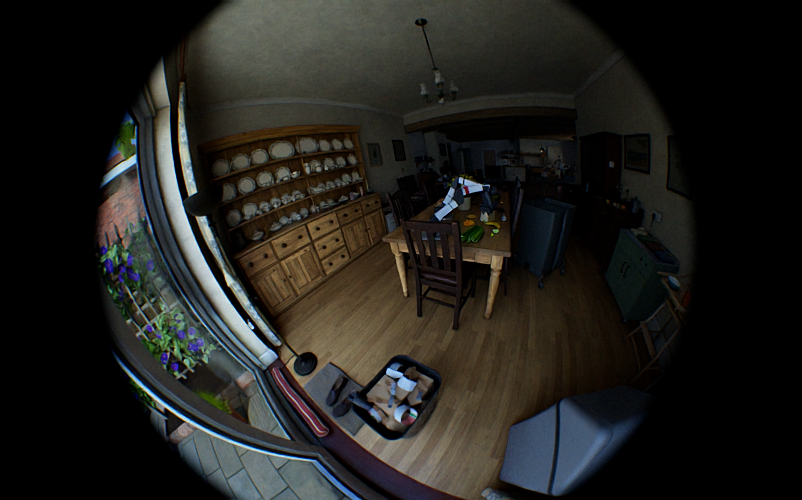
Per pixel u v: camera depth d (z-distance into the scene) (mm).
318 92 1943
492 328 1280
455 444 557
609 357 522
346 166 2810
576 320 982
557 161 6638
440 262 1552
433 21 759
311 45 865
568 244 2025
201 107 774
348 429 709
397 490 326
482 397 794
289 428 595
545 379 716
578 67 712
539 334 1054
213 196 566
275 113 1709
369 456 543
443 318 1525
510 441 435
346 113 2760
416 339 1372
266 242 1682
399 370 785
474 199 2238
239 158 1473
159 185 385
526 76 1583
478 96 2892
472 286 1577
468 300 1657
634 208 722
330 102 2389
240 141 1327
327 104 2365
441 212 1322
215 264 1052
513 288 1627
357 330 1563
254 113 1454
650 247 428
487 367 983
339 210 2544
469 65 1622
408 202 2093
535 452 214
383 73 1835
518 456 285
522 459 246
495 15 501
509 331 1195
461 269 1120
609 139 896
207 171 1087
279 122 1811
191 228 681
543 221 1304
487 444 497
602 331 738
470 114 3282
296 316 1830
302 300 2115
